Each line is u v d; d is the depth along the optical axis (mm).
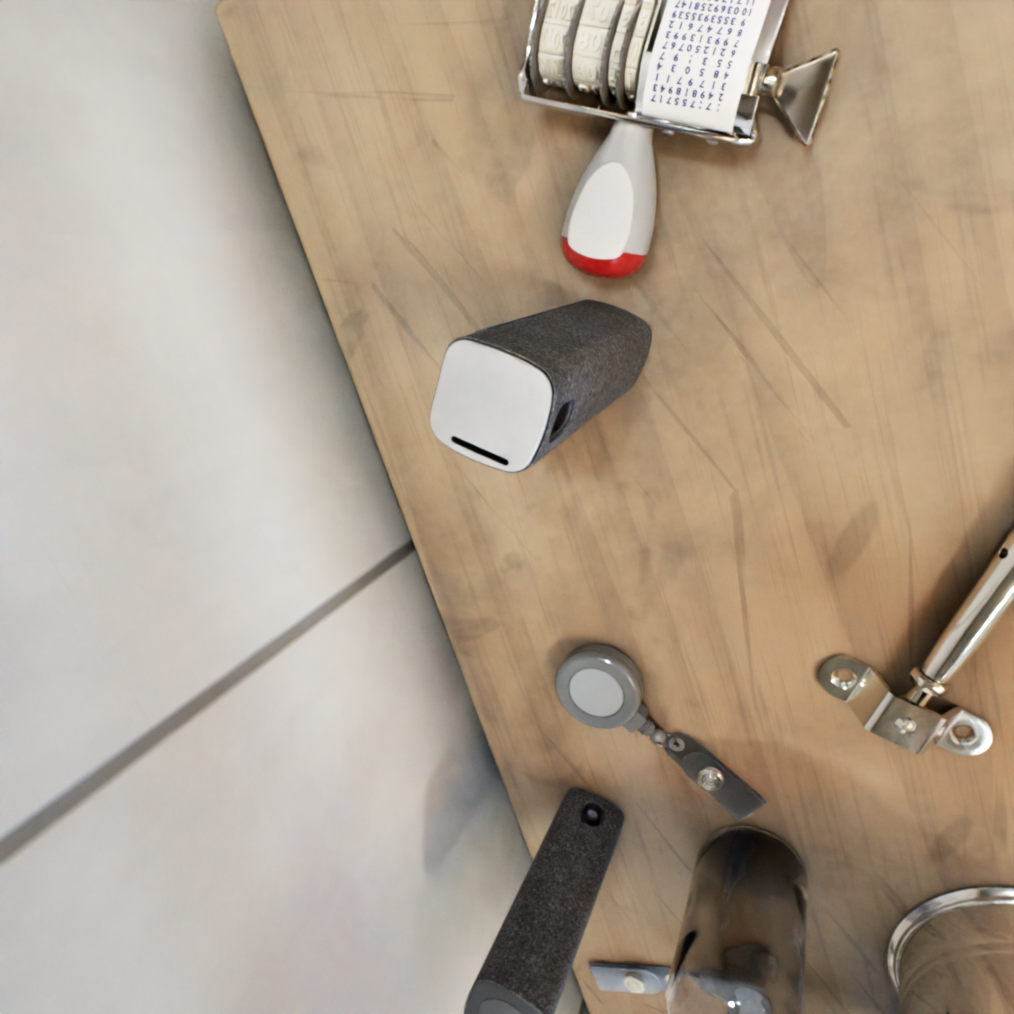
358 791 259
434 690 309
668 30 180
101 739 184
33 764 169
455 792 309
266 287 264
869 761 251
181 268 232
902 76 184
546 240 231
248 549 235
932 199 191
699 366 227
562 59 194
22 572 174
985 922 241
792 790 266
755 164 203
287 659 242
